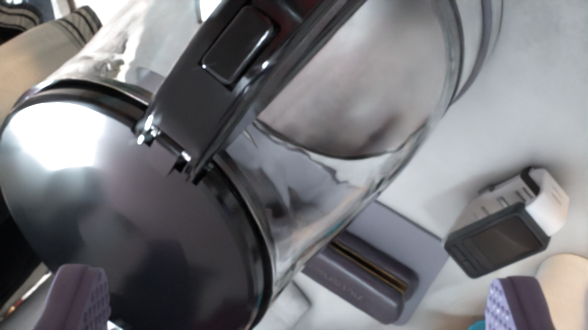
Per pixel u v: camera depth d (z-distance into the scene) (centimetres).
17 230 82.4
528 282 22.1
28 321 87.2
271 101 31.5
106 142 30.1
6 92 79.1
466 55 42.9
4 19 95.5
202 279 31.9
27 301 88.6
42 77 82.5
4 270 80.1
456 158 53.3
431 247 58.2
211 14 26.1
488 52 46.0
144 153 29.5
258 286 31.1
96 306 21.9
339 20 33.6
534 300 21.5
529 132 49.6
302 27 26.0
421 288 60.9
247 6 25.5
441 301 61.3
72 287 21.5
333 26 33.4
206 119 27.0
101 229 33.2
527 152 50.5
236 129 28.0
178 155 28.2
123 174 30.6
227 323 33.0
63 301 21.0
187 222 30.4
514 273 56.3
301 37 26.0
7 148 33.6
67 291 21.3
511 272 56.4
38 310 88.3
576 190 50.3
